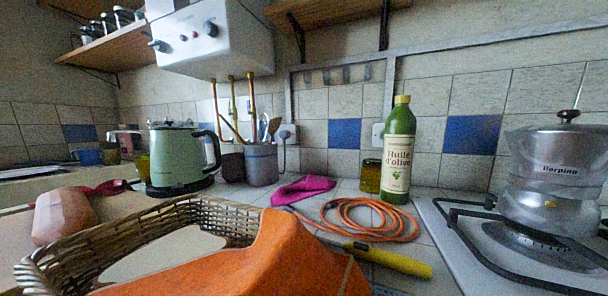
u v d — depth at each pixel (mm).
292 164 667
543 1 359
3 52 753
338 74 544
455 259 224
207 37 441
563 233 209
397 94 486
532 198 228
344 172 591
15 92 784
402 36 462
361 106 529
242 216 257
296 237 180
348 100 540
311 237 205
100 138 1034
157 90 916
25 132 808
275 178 548
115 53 757
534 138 221
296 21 493
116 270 174
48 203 295
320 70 564
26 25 800
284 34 568
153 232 252
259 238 221
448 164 471
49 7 829
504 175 430
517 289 183
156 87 914
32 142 826
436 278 205
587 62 348
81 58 807
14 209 372
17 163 768
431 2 427
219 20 417
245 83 688
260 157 503
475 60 416
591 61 346
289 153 662
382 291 174
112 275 168
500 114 412
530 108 390
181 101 858
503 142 419
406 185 378
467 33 412
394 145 368
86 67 921
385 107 494
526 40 378
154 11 498
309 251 184
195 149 501
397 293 177
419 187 501
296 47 580
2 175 654
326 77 558
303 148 635
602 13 334
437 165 481
